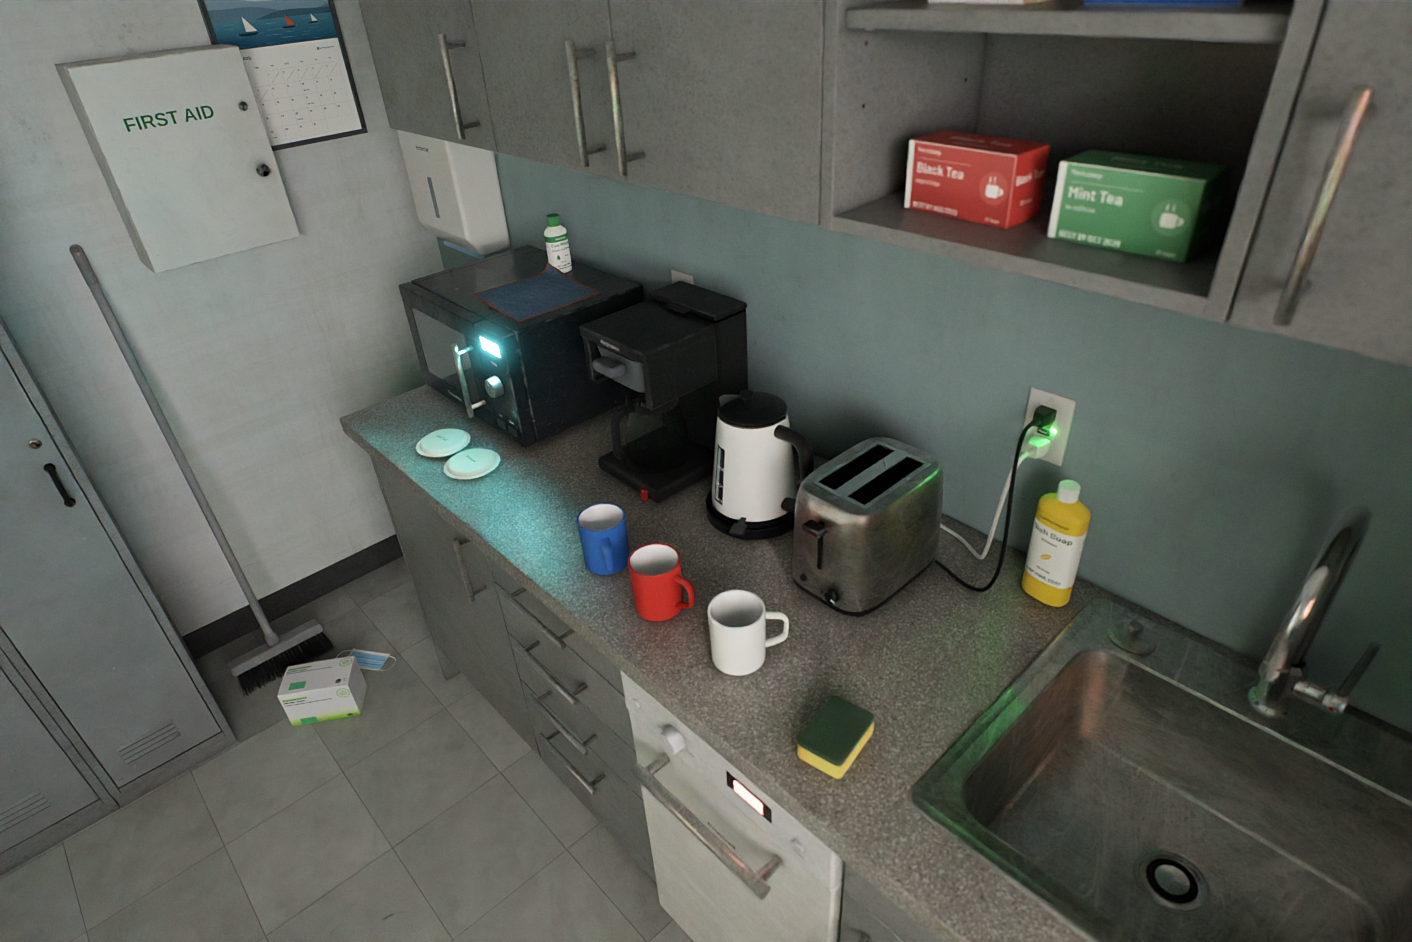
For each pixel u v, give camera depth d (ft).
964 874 2.963
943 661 3.828
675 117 3.535
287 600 8.814
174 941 5.912
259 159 6.644
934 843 3.071
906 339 4.472
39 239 6.257
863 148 3.103
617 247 6.131
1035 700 3.603
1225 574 3.675
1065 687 3.840
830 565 4.002
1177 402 3.519
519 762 7.069
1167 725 3.731
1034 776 3.911
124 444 7.190
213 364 7.444
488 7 4.224
